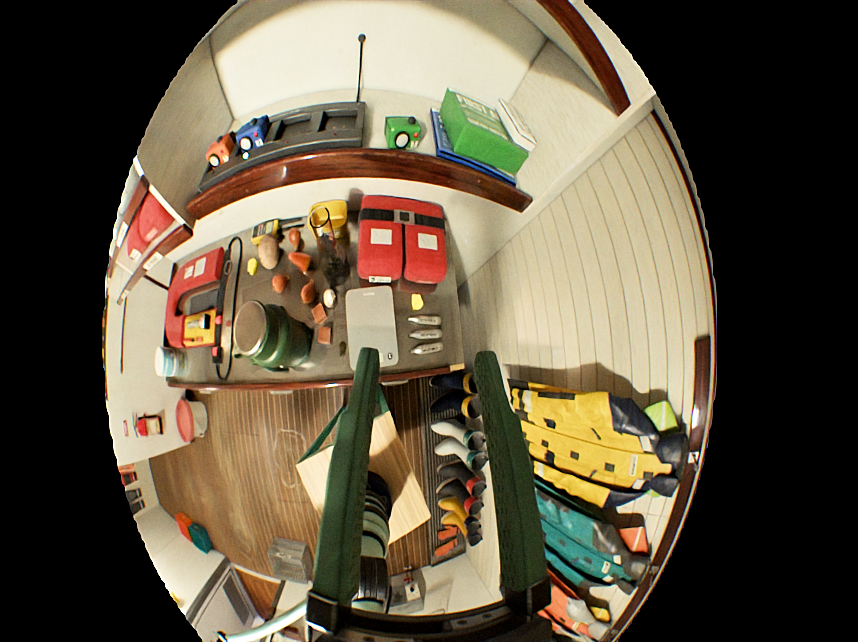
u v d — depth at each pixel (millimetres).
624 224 255
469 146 229
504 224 739
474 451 1120
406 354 605
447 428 1355
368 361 93
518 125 194
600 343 409
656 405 155
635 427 204
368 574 192
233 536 818
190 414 708
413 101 270
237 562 750
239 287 475
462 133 209
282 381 494
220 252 429
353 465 63
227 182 142
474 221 732
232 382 438
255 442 1078
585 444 400
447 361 638
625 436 244
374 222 526
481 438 1115
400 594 923
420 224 560
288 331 359
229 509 871
